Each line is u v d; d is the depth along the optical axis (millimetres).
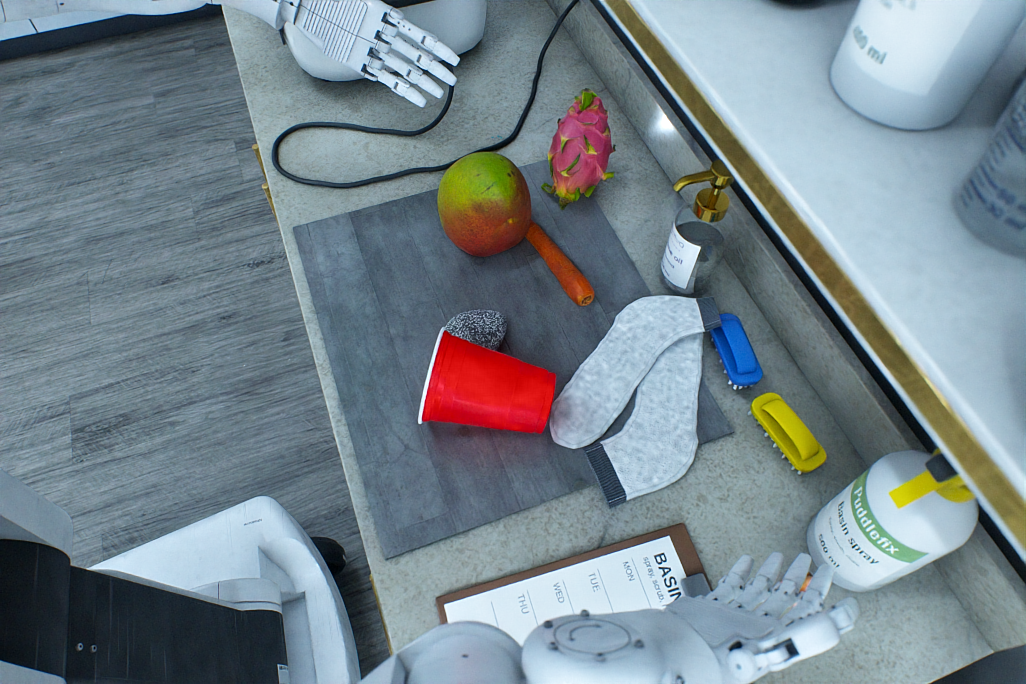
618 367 713
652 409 693
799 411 704
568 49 1016
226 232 1951
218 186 2046
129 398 1672
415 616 598
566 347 740
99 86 2286
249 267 1886
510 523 642
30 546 601
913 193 332
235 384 1694
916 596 608
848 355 658
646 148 906
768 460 676
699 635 420
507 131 922
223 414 1651
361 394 709
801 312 698
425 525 637
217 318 1797
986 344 287
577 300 750
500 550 628
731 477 666
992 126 358
